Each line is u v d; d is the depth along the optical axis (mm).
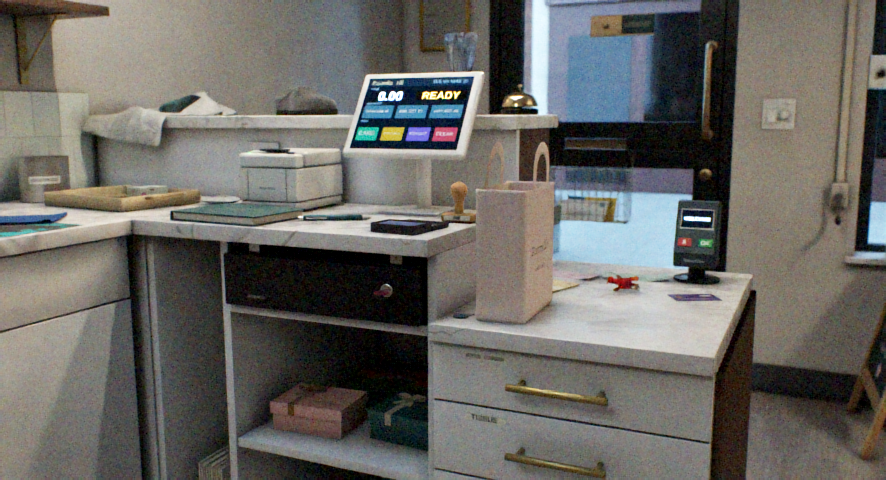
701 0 3109
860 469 2506
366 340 2025
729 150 3136
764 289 3154
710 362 1138
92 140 2148
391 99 1643
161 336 1643
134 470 1642
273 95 2838
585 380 1238
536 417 1282
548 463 1242
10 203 1867
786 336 3145
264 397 1659
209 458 1733
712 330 1275
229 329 1553
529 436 1292
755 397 3144
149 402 1667
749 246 3155
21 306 1383
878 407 2562
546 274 1429
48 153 2018
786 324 3138
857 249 3120
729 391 1251
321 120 1820
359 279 1384
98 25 2142
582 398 1202
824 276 3056
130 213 1667
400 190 1782
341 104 3239
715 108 3144
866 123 3046
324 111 1902
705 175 3163
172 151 2046
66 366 1475
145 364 1656
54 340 1448
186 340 1710
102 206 1710
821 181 3014
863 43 2891
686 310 1406
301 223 1503
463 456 1349
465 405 1334
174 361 1681
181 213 1548
